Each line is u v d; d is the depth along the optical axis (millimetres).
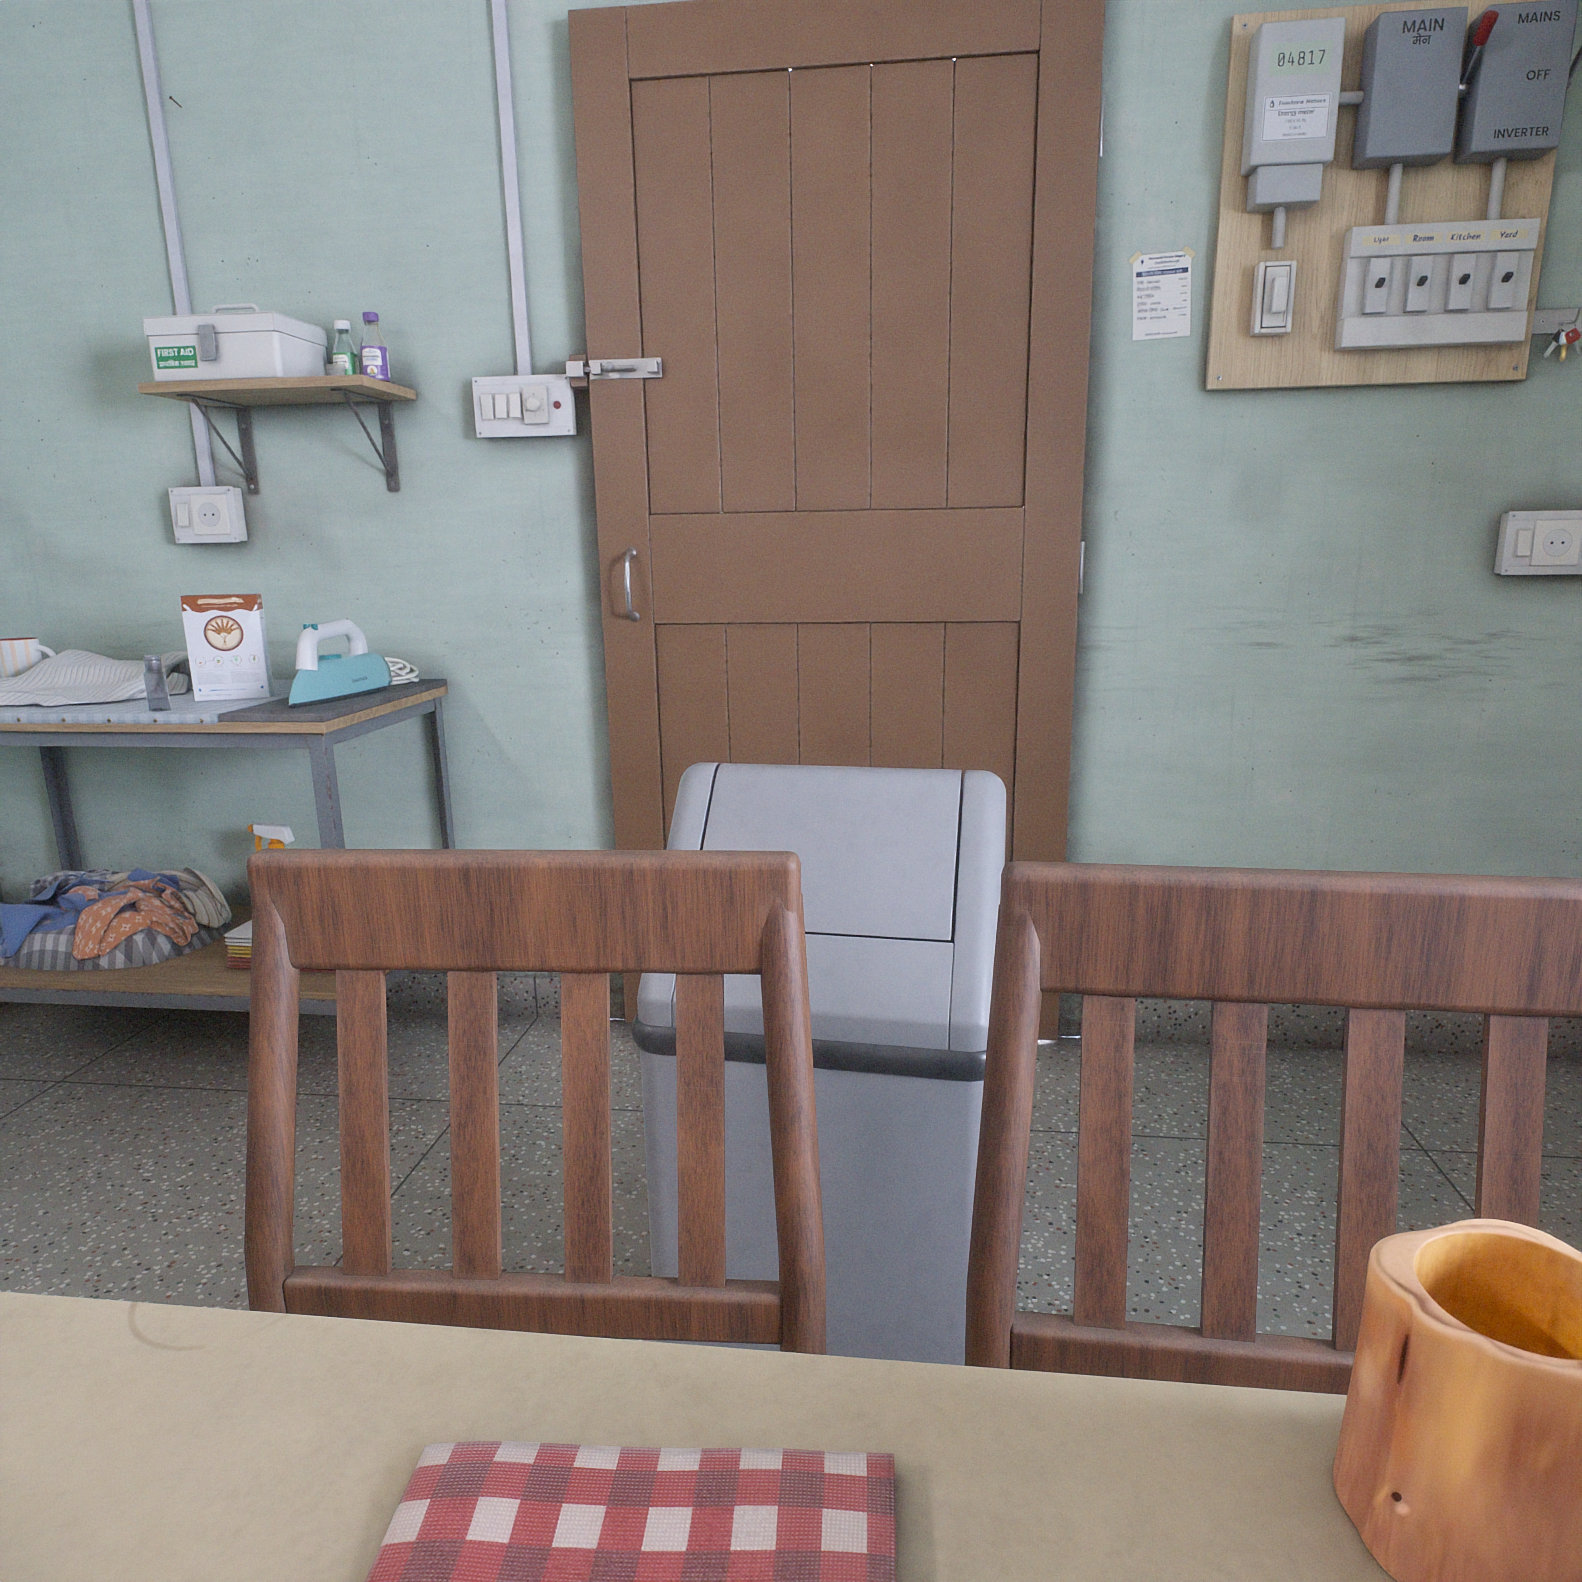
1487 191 1876
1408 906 630
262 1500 379
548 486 2217
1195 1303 1535
